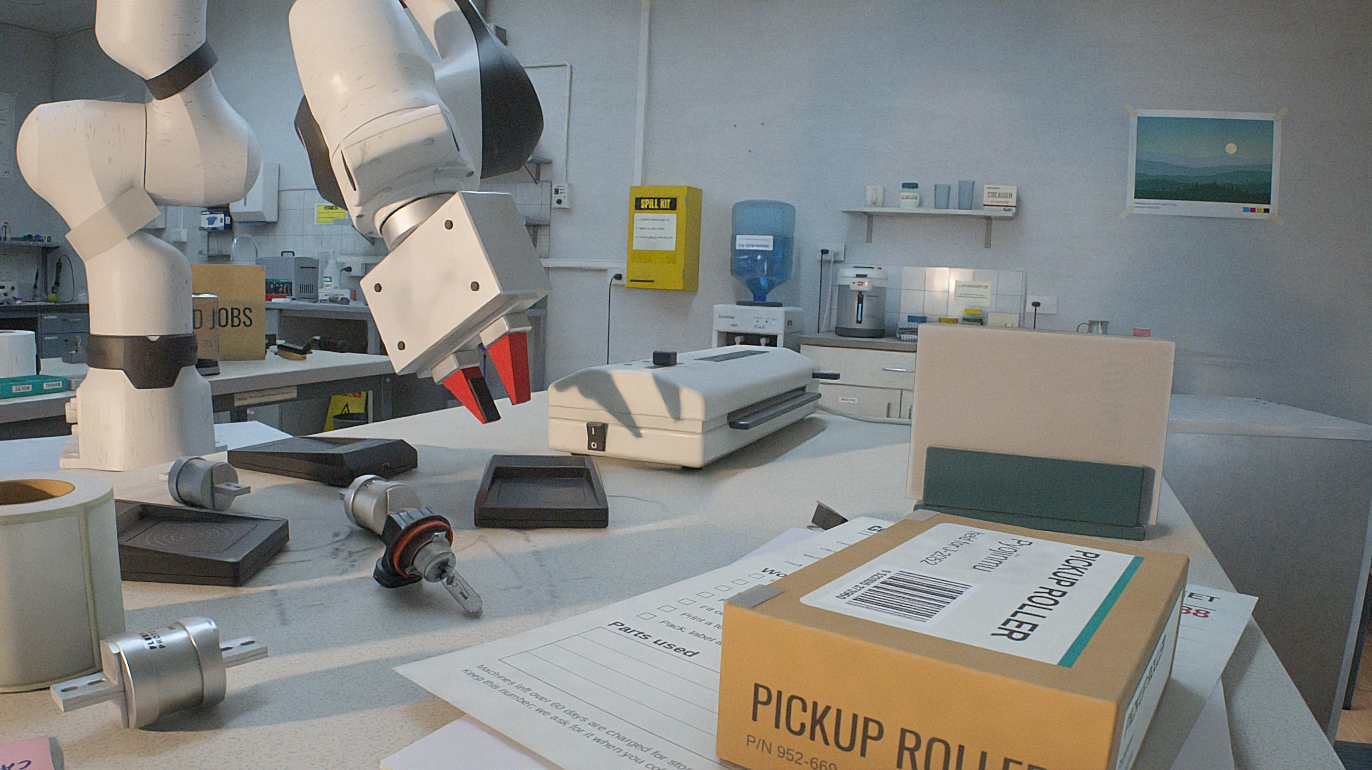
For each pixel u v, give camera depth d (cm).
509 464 56.7
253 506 50.5
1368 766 185.3
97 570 27.8
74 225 84.0
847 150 383.8
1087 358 52.3
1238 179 328.9
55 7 508.6
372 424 80.5
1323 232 319.7
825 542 45.9
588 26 420.5
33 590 25.6
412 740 25.9
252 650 27.3
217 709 26.4
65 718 24.5
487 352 459.3
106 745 23.4
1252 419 147.0
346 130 54.5
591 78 422.8
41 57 564.2
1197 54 329.1
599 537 48.6
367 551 43.8
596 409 67.6
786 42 387.8
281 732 25.5
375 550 44.0
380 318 58.0
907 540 30.1
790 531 48.2
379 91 54.8
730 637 23.3
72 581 26.7
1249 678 31.7
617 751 24.1
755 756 23.1
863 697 21.2
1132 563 28.1
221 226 509.7
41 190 81.5
